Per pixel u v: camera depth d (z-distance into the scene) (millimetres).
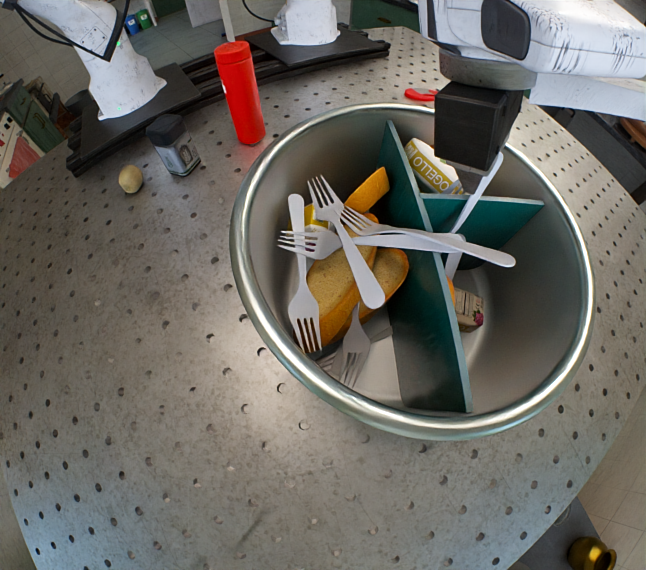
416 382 246
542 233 229
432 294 200
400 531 246
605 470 734
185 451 277
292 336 322
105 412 288
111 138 415
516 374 200
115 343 321
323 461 287
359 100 502
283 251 327
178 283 351
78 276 358
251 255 182
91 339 322
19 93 1016
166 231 389
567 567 430
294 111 485
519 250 269
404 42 655
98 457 266
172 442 280
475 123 116
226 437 285
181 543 236
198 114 500
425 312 216
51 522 224
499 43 71
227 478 268
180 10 3568
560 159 466
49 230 399
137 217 394
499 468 266
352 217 271
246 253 177
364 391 303
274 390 304
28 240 390
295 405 299
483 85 110
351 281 245
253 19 2297
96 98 399
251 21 2309
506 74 99
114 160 454
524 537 232
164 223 388
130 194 414
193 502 256
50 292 348
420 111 239
